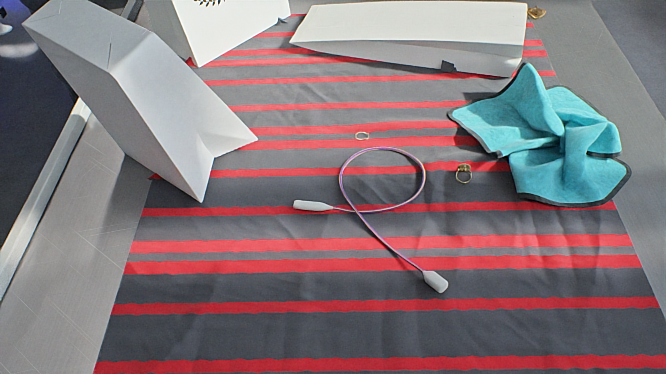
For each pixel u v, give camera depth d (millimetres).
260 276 589
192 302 570
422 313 553
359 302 563
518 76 760
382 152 714
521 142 692
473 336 534
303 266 596
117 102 549
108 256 615
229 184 684
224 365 522
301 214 647
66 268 606
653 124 734
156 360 528
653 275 575
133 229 641
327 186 676
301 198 664
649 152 699
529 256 595
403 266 592
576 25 905
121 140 679
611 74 812
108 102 573
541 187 639
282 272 592
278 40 904
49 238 636
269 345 534
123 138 663
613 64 828
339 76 830
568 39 878
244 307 564
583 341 527
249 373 516
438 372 510
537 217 632
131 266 604
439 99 785
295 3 986
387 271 588
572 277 576
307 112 775
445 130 730
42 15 551
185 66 552
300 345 533
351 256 603
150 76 525
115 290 585
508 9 835
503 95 778
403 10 881
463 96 787
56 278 598
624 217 629
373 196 662
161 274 595
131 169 709
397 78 822
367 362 519
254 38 910
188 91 576
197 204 663
